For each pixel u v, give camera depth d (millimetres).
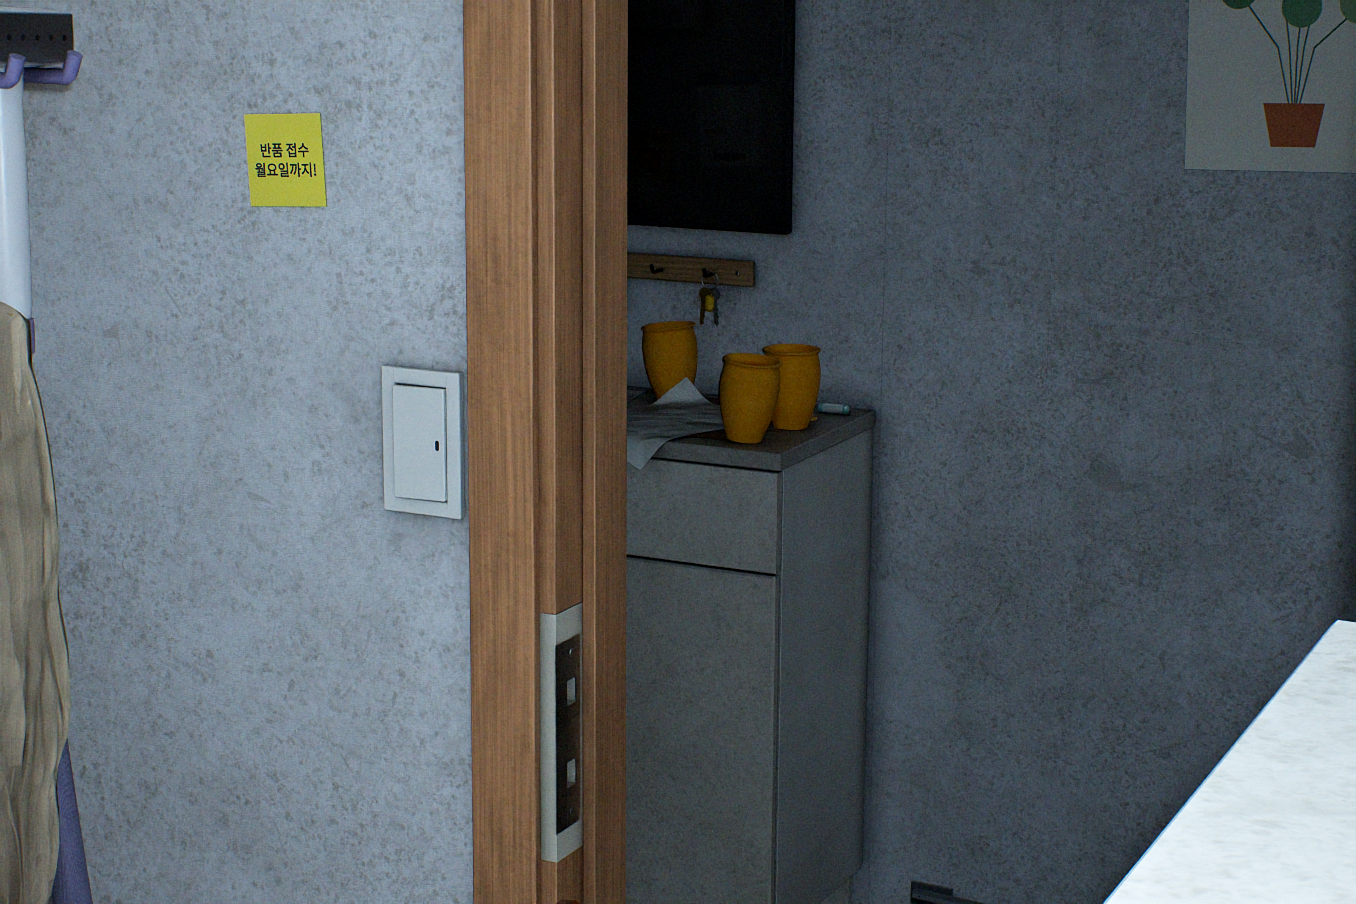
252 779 2075
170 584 2076
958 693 3648
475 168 1847
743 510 3351
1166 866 526
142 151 2002
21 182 1628
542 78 1818
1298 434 3340
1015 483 3543
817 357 3457
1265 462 3368
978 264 3505
